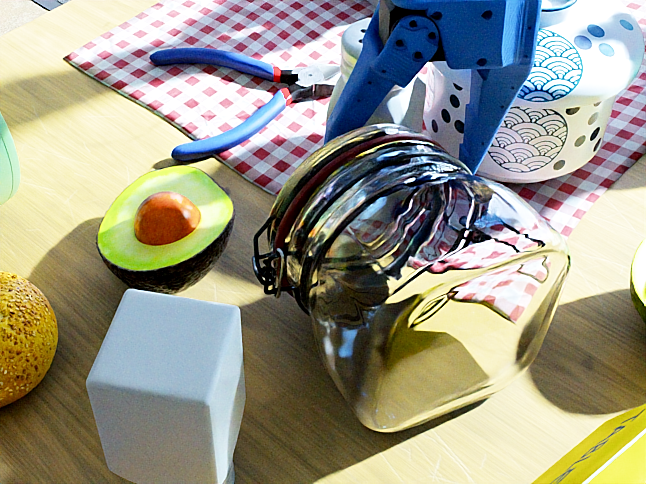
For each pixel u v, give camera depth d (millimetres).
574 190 526
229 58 602
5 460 404
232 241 498
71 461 403
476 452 408
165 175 499
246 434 413
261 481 397
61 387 431
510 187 528
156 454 341
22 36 635
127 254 442
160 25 644
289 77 590
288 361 442
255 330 455
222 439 343
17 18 2002
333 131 424
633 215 514
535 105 462
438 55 401
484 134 429
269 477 398
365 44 421
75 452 407
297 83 581
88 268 484
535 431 415
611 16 491
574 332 455
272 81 594
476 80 423
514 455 407
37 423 417
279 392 429
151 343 330
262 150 550
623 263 488
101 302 467
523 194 524
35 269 483
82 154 548
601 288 476
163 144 555
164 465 345
